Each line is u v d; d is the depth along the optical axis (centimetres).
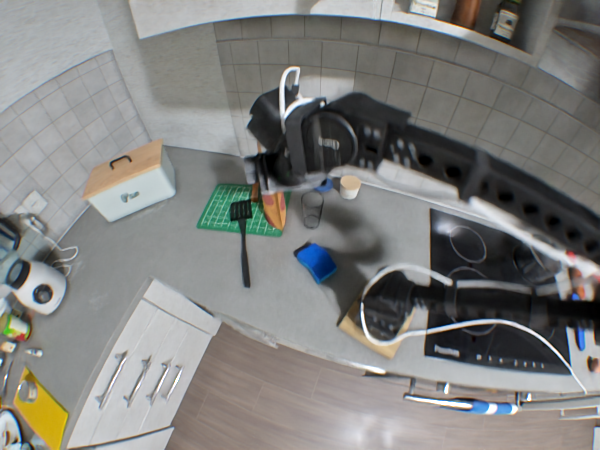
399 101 53.9
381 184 79.4
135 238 66.4
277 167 31.4
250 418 98.5
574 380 32.0
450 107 49.1
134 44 59.2
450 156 15.8
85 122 64.1
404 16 25.9
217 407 101.0
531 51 20.7
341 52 48.7
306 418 99.4
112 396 48.3
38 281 41.5
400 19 26.5
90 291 53.2
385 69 48.4
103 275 57.1
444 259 60.8
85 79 56.5
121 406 51.8
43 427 24.7
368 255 63.0
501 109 42.7
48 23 31.8
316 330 50.3
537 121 39.3
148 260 61.3
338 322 51.5
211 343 124.8
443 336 47.1
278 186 35.9
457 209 73.9
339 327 50.1
